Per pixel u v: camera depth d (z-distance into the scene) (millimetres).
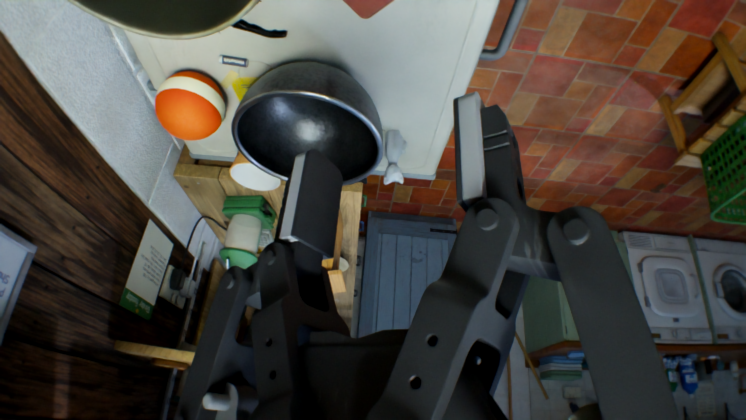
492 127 105
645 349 61
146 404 931
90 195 681
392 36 577
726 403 2682
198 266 1196
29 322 548
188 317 1134
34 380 556
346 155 743
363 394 88
